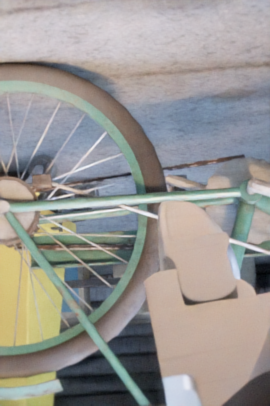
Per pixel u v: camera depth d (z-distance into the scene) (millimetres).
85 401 4352
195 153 2750
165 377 188
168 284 215
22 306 2673
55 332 2834
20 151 2639
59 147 2625
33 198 1936
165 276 218
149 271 1927
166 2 1820
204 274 216
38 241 2019
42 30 1907
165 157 2770
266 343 163
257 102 2374
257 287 4168
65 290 1891
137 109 2373
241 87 2270
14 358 1898
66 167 2808
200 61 2104
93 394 4369
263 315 200
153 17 1879
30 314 2679
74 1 1794
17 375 1900
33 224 1923
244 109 2418
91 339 1901
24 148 2616
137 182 1977
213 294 209
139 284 1921
